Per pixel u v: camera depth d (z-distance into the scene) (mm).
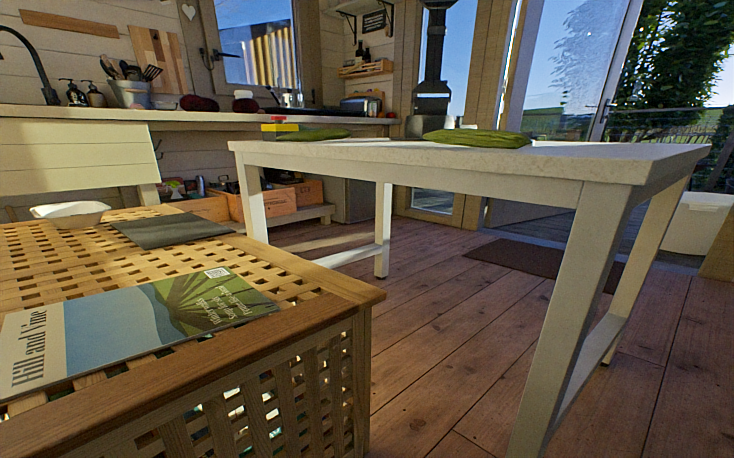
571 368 480
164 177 2001
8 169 1165
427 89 892
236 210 1889
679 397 863
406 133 928
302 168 749
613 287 1446
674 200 750
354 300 508
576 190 389
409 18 2126
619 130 4618
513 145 508
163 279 568
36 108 1144
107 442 321
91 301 494
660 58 4150
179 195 1880
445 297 1378
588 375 677
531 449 548
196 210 1815
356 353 562
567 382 499
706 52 4242
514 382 908
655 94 4416
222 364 367
